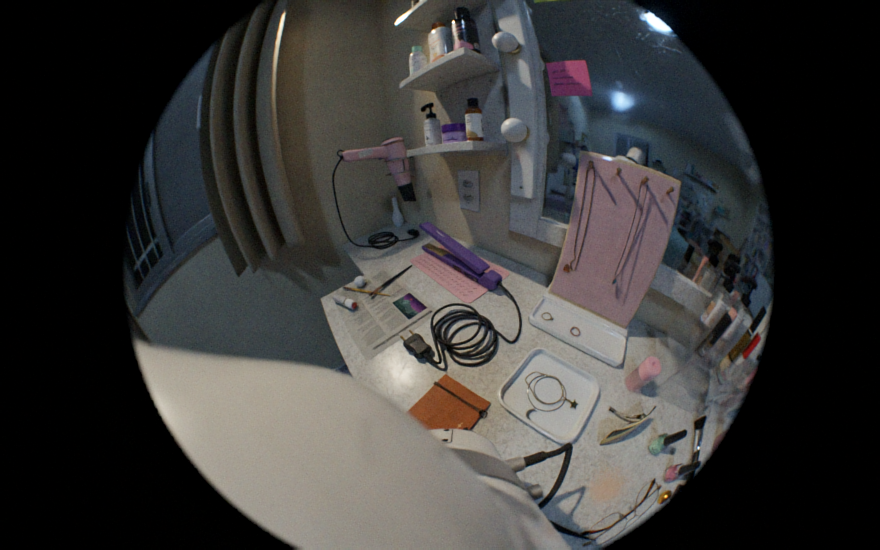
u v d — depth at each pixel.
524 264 0.468
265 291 0.522
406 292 0.413
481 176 0.443
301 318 0.677
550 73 0.173
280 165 0.344
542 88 0.202
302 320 0.683
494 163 0.396
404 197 0.654
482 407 0.198
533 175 0.296
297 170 0.474
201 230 0.260
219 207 0.263
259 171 0.351
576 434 0.128
